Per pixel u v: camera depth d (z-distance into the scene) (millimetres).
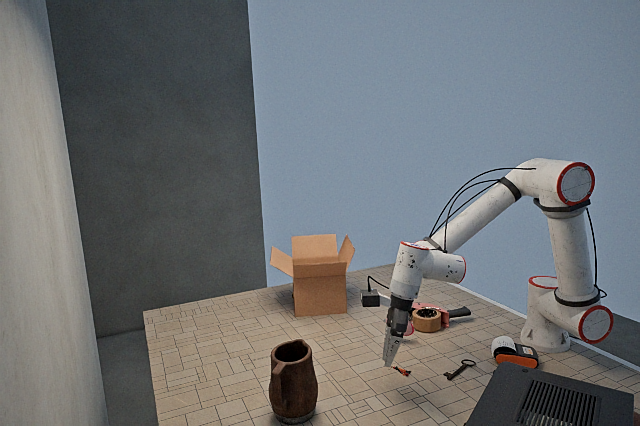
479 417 865
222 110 3587
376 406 1212
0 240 679
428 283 2084
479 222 1330
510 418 859
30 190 965
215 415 1204
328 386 1313
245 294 2047
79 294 1626
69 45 3089
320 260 2020
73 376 1227
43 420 805
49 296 1025
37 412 769
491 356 1436
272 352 1172
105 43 3176
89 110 3200
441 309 1652
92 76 3175
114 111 3268
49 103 1484
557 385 955
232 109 3618
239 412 1212
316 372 1388
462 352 1468
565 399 908
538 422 844
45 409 833
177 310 1902
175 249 3605
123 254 3447
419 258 1191
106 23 3160
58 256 1241
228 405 1244
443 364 1402
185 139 3504
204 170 3602
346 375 1365
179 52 3387
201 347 1576
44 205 1120
